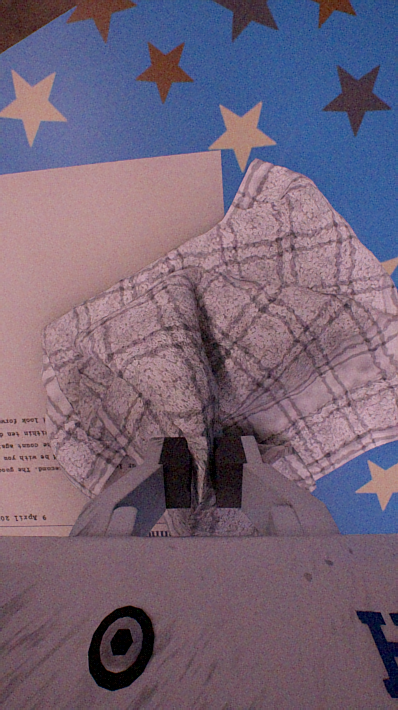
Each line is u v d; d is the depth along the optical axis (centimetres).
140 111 15.9
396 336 14.8
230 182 16.3
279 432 17.9
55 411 17.1
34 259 17.4
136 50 15.5
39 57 15.7
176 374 9.1
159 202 16.5
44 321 17.9
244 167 16.1
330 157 15.8
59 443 16.9
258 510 7.7
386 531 19.0
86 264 17.3
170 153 16.2
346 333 14.8
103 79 15.8
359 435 17.6
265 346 13.7
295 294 14.3
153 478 7.7
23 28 77.1
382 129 15.5
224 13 15.0
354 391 16.8
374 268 15.0
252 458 8.2
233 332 13.8
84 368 14.7
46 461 19.4
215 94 15.6
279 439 18.0
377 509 18.8
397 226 16.2
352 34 14.9
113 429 14.0
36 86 16.0
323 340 14.7
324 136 15.7
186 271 13.0
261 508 7.5
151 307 11.1
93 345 11.1
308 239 14.4
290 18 14.9
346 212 16.2
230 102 15.6
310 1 14.7
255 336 13.7
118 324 11.1
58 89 15.9
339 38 14.9
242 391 13.7
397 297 15.5
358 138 15.6
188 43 15.3
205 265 14.8
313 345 14.7
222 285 14.2
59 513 19.9
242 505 8.4
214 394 9.7
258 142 15.9
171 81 15.6
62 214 16.9
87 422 15.5
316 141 15.7
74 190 16.7
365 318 14.5
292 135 15.7
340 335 14.8
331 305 14.2
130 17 15.2
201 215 16.5
